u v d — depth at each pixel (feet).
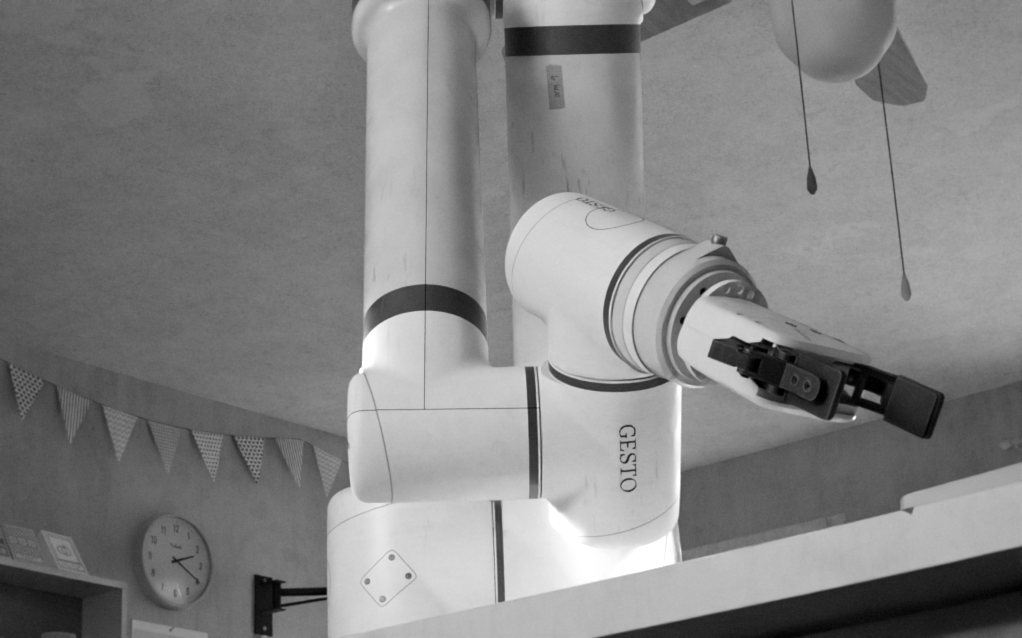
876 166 15.086
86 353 18.424
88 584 17.303
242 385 19.385
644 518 4.914
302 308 17.493
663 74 13.588
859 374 4.351
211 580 18.906
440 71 5.686
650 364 4.592
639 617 3.332
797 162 14.977
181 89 13.574
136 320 17.656
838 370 4.030
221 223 15.713
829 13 9.964
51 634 16.965
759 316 4.343
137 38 12.889
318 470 20.601
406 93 5.619
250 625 19.272
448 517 6.295
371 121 5.658
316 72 13.410
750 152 14.788
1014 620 3.106
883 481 20.845
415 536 6.233
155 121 14.013
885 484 20.818
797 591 3.137
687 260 4.561
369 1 5.917
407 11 5.855
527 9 6.150
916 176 15.279
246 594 19.353
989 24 13.039
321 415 20.330
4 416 17.774
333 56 13.208
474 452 4.840
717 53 13.327
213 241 16.044
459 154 5.497
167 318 17.630
